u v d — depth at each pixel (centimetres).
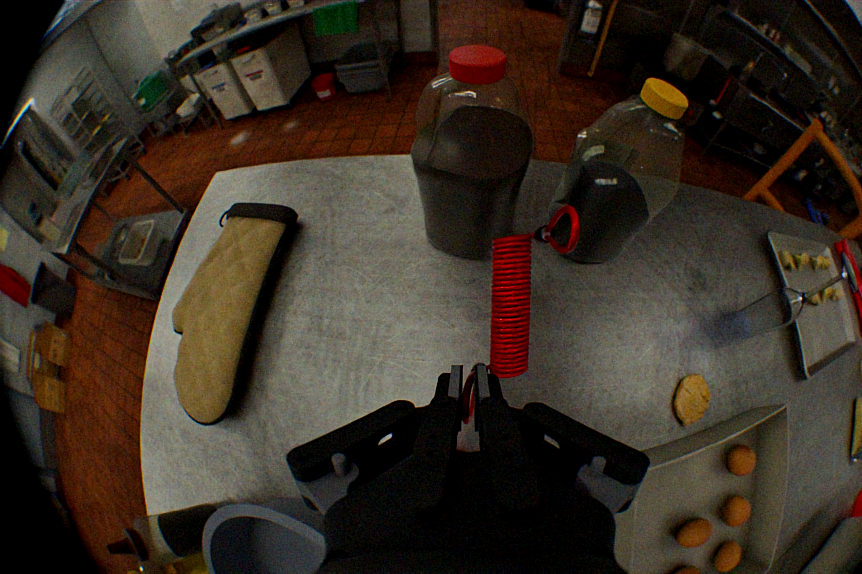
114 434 63.5
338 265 35.2
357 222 38.2
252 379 27.6
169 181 162.6
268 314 31.5
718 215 43.1
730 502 19.1
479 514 5.8
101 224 140.0
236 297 28.1
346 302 33.0
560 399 29.1
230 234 32.0
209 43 114.8
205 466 20.8
